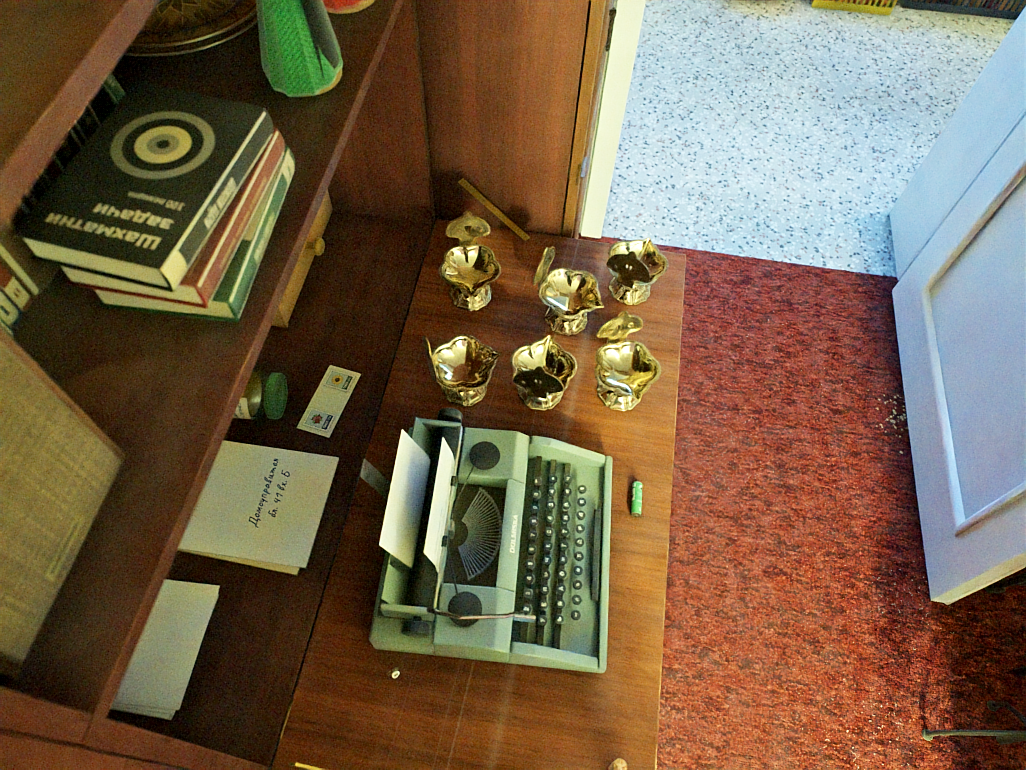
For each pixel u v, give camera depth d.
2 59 0.398
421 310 1.217
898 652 1.699
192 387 0.615
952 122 2.080
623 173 2.467
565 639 0.939
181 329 0.644
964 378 1.783
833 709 1.633
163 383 0.616
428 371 1.157
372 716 0.903
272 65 0.770
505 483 0.997
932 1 2.954
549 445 1.023
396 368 1.158
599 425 1.116
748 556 1.804
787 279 2.252
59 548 0.512
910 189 2.275
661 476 1.076
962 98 2.700
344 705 0.909
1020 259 1.640
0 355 0.432
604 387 1.069
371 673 0.928
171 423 0.597
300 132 0.775
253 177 0.660
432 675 0.928
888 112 2.653
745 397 2.034
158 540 0.548
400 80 1.069
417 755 0.883
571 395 1.142
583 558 0.994
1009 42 1.859
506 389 1.144
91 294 0.661
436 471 0.964
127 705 0.896
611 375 1.105
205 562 0.994
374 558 1.003
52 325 0.643
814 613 1.738
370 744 0.888
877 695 1.651
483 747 0.889
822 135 2.584
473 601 0.898
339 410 1.116
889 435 1.985
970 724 1.627
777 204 2.411
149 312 0.652
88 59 0.403
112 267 0.586
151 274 0.580
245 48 0.842
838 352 2.119
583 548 1.001
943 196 2.059
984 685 1.669
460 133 1.156
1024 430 1.531
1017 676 1.681
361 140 1.177
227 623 0.955
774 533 1.836
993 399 1.654
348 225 1.308
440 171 1.231
